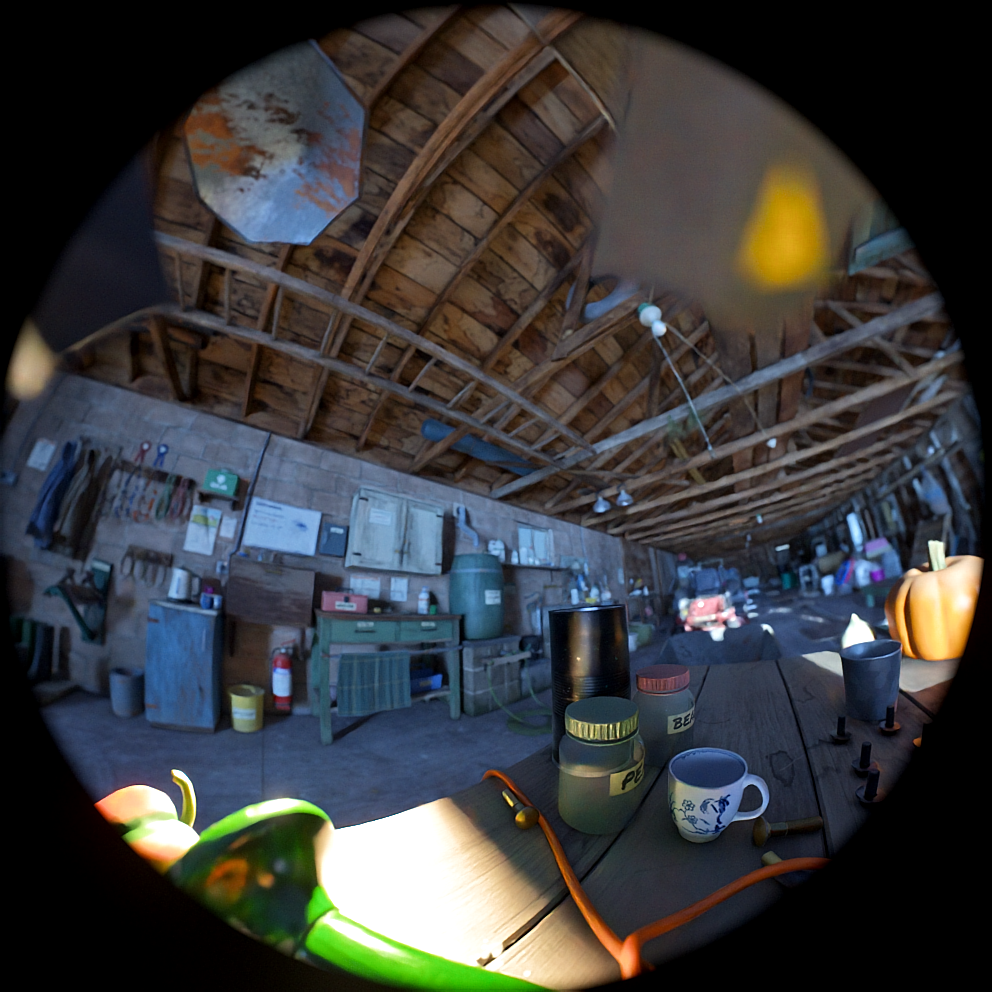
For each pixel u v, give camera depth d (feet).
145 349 3.525
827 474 10.126
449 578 9.111
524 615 10.941
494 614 7.528
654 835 0.329
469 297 6.003
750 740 0.556
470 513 10.633
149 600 2.691
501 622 7.718
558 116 2.542
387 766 3.422
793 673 0.877
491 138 2.941
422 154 1.659
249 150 1.223
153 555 3.417
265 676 4.587
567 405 9.779
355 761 3.397
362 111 1.144
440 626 6.454
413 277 5.256
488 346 7.281
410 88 1.754
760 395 5.505
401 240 4.485
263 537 5.588
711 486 11.286
